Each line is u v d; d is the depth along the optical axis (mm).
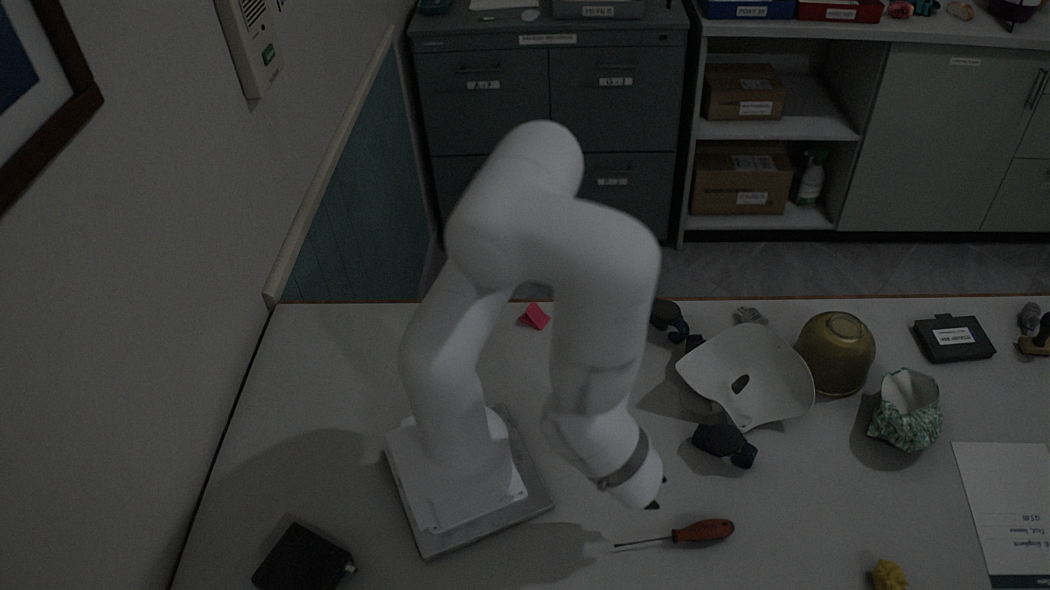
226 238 974
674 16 1908
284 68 1174
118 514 697
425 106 2112
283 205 1183
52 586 582
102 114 682
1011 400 874
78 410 642
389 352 1017
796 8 1862
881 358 949
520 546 785
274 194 1144
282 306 1101
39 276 591
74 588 613
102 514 669
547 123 568
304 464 881
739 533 776
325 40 1379
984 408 869
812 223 2411
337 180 1450
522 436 897
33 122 569
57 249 616
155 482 774
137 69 742
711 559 756
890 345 965
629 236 476
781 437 868
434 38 1947
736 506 802
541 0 2042
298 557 756
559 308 521
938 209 2290
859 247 2462
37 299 588
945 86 1947
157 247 795
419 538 785
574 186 557
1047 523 736
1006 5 1838
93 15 656
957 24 1852
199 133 891
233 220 996
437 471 765
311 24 1297
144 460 754
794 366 877
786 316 1021
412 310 1078
